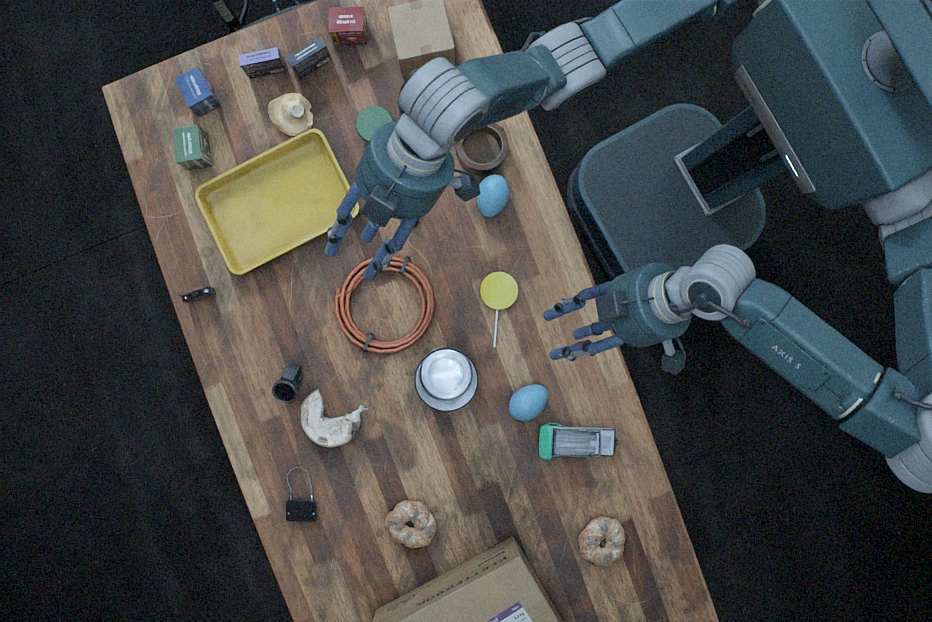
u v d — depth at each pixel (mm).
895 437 796
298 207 1457
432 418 1440
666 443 2263
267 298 1453
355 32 1408
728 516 2251
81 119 2329
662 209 2032
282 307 1452
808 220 2285
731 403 2265
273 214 1457
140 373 2292
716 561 2246
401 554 1430
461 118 754
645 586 1421
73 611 2264
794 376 850
